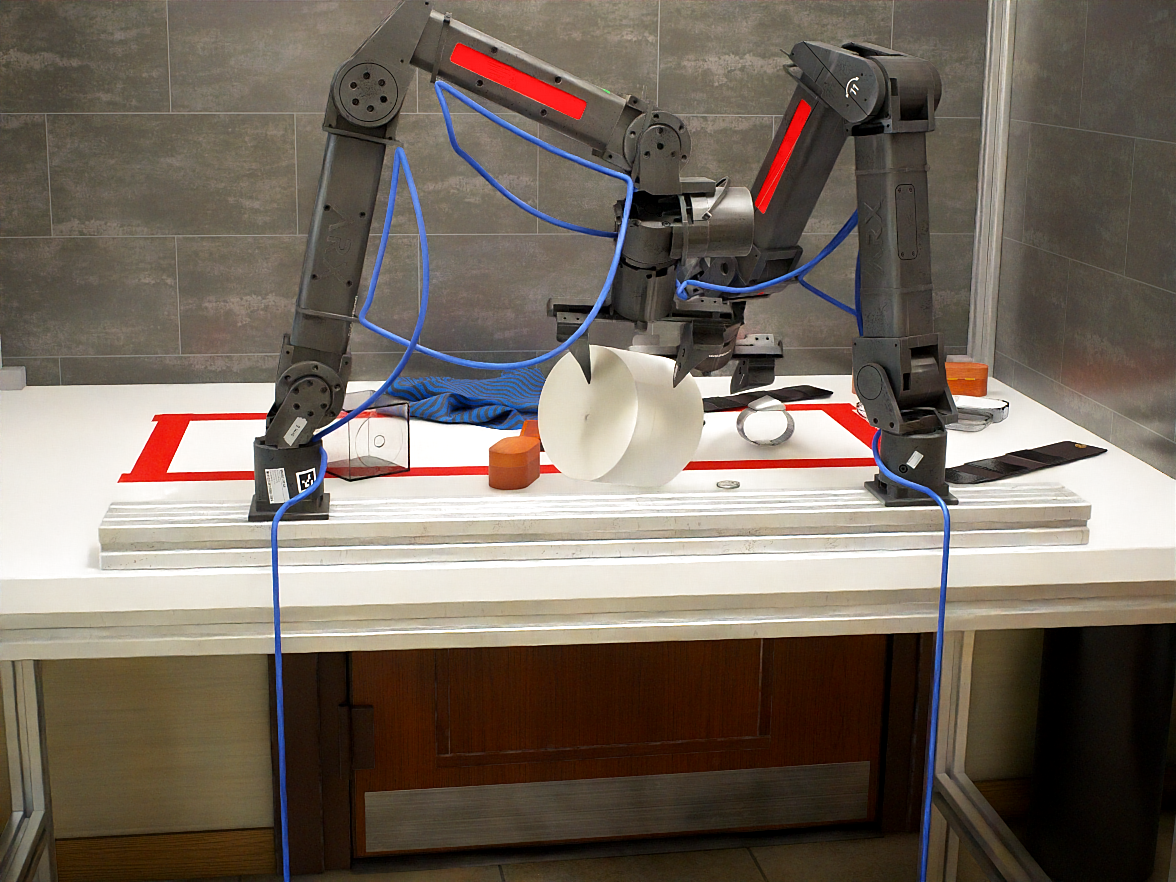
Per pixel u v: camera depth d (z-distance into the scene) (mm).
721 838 2733
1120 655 2490
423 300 1423
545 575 1507
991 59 2255
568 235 2267
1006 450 1940
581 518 1511
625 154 1463
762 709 2682
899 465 1555
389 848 2635
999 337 2330
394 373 1444
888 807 2760
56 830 2542
